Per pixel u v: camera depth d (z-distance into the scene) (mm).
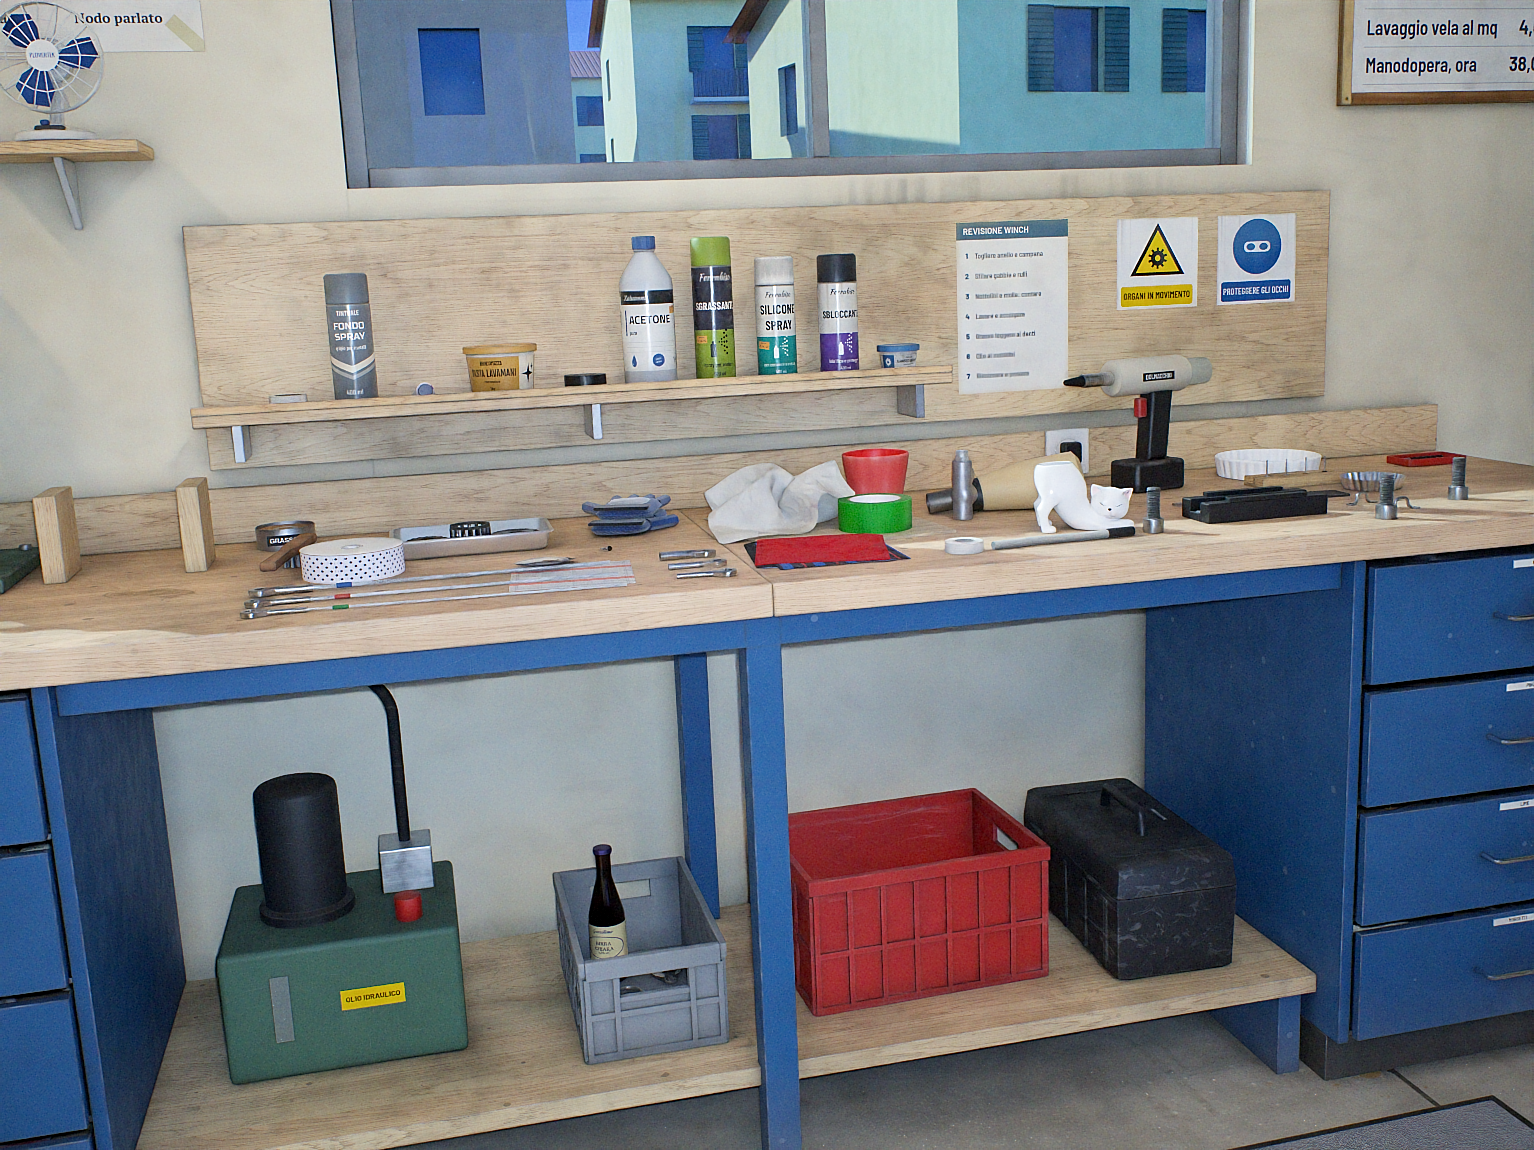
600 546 2264
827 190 2578
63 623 1880
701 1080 2157
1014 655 2822
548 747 2637
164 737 2477
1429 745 2261
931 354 2652
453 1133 2080
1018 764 2866
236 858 2542
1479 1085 2357
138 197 2321
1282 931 2471
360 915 2268
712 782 2633
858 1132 2300
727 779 2729
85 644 1760
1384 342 2891
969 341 2664
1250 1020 2478
